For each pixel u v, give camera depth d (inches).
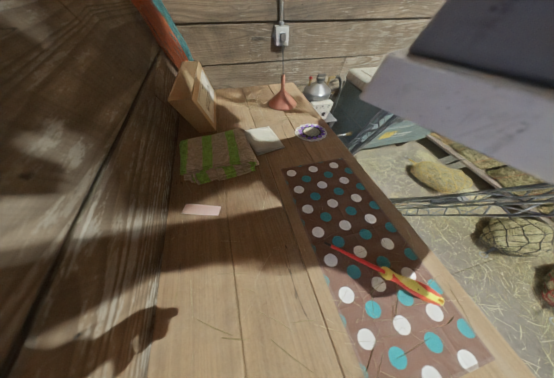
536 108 3.05
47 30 7.50
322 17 29.44
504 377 6.92
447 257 36.91
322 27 31.09
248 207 11.66
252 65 35.51
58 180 6.13
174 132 16.34
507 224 36.16
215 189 12.58
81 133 7.50
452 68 3.74
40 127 6.12
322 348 7.35
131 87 12.07
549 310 31.32
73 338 5.20
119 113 10.12
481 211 44.31
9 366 4.13
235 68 35.32
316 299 8.92
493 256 37.17
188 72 18.22
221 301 8.34
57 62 7.48
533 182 38.17
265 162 14.43
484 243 37.32
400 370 6.97
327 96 37.12
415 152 58.58
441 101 4.08
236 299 8.45
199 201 11.91
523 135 3.41
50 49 7.36
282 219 11.14
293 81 42.40
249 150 13.52
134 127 10.99
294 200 12.06
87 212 6.79
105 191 7.70
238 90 22.97
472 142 4.17
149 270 8.63
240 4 25.19
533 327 29.77
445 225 41.64
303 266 9.40
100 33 10.75
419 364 7.09
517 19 2.87
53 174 6.04
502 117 3.46
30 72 6.36
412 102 4.61
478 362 7.16
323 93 35.78
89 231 6.56
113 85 10.39
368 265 8.95
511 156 3.78
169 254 9.67
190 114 13.98
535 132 3.26
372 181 13.32
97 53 9.95
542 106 2.98
